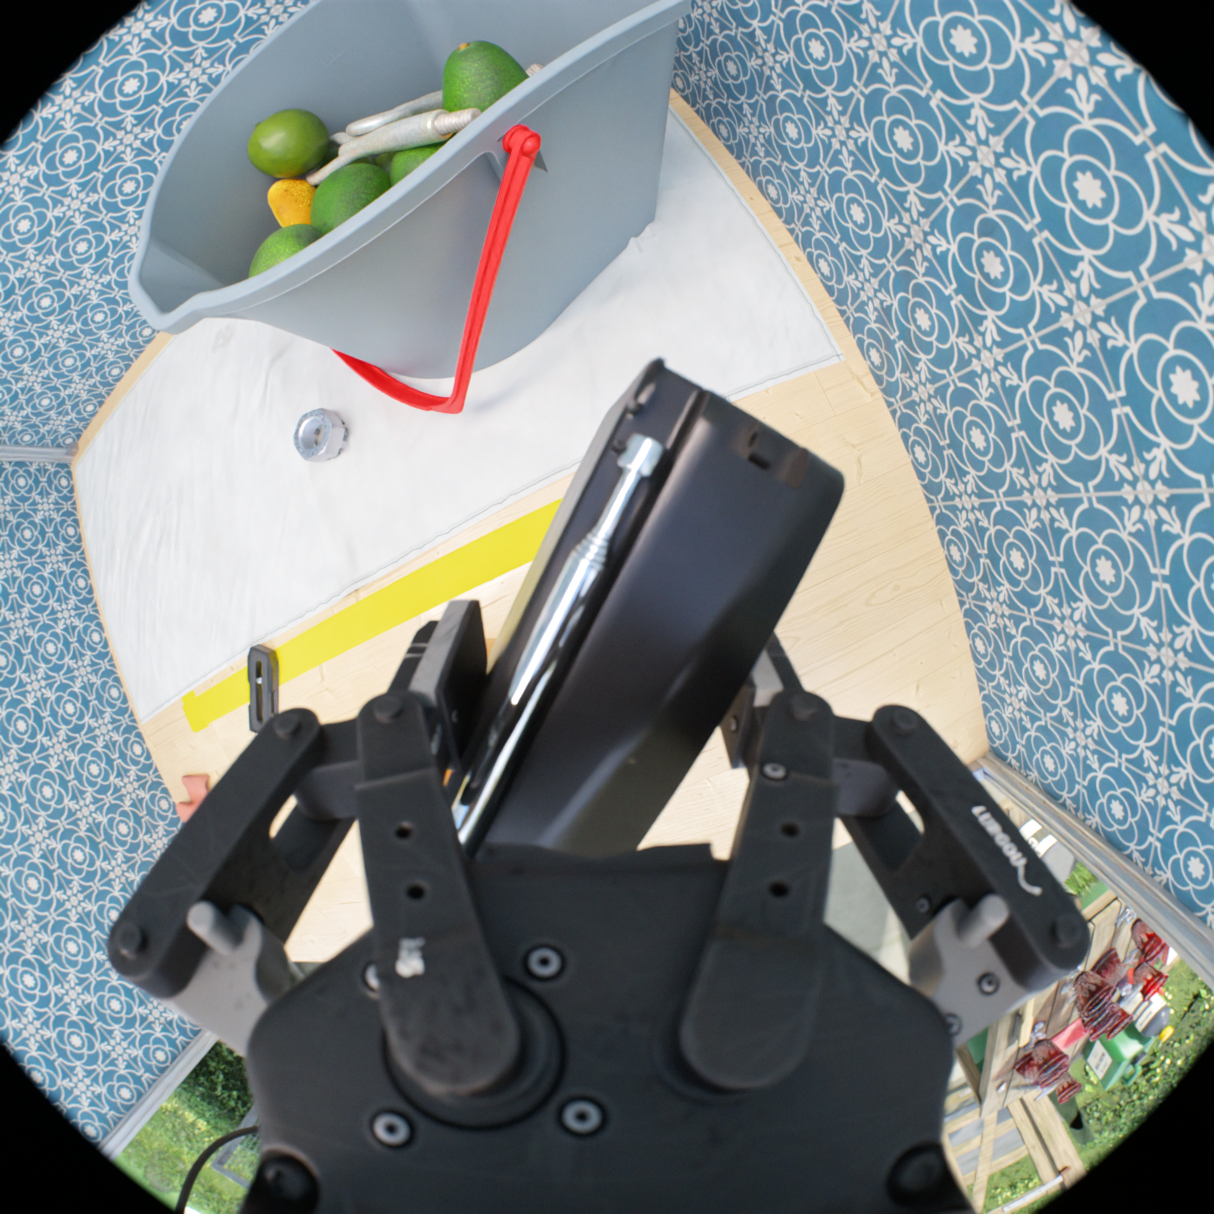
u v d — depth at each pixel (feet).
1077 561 0.721
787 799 0.198
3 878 0.673
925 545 1.323
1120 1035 1.431
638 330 1.332
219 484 1.531
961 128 0.435
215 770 1.706
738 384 1.325
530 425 1.397
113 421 1.576
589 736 0.293
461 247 0.760
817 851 0.173
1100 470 0.574
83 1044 0.568
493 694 0.313
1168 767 0.505
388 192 0.520
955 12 0.237
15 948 0.555
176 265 0.668
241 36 0.500
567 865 0.195
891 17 0.341
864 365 1.278
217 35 0.441
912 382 1.090
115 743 1.573
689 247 1.282
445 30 0.773
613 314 1.332
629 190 1.003
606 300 1.328
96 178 0.593
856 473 1.323
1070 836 0.826
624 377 1.354
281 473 1.496
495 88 0.684
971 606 1.253
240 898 0.171
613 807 0.308
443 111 0.690
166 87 0.495
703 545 0.271
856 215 0.891
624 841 0.316
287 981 0.174
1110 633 0.663
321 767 0.245
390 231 0.607
